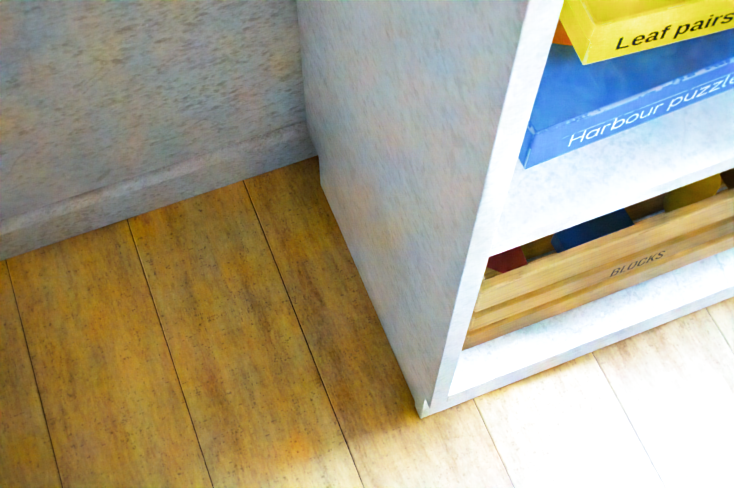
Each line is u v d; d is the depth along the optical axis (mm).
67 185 998
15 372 992
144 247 1059
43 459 951
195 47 888
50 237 1048
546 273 797
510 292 804
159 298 1031
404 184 695
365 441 960
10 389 984
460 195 569
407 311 845
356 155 829
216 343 1007
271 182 1098
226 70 935
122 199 1038
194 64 908
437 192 616
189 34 870
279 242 1063
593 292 898
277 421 969
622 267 864
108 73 873
